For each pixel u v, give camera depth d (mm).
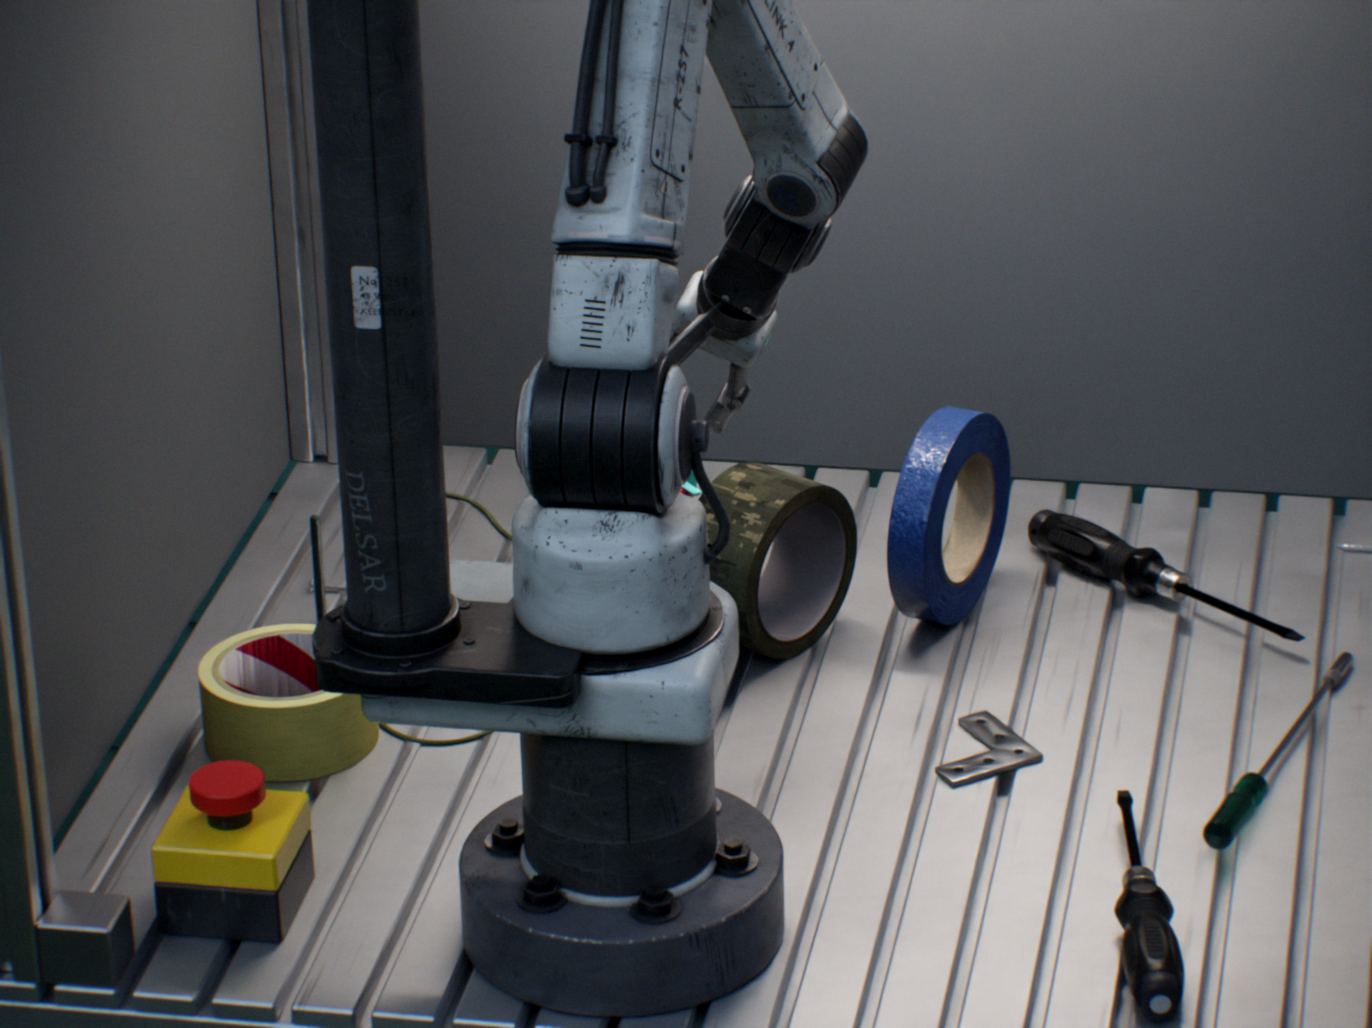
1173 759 2286
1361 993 2068
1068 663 2390
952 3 2481
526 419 1983
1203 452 2582
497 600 2078
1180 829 2217
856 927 2136
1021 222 2535
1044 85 2493
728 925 2062
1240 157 2490
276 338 2612
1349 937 2116
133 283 2315
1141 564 2449
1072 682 2369
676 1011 2068
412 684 2000
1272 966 2093
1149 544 2526
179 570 2435
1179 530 2542
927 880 2176
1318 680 2389
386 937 2138
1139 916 2090
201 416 2460
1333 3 2436
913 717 2336
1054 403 2586
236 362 2527
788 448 2635
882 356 2594
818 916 2169
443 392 2664
